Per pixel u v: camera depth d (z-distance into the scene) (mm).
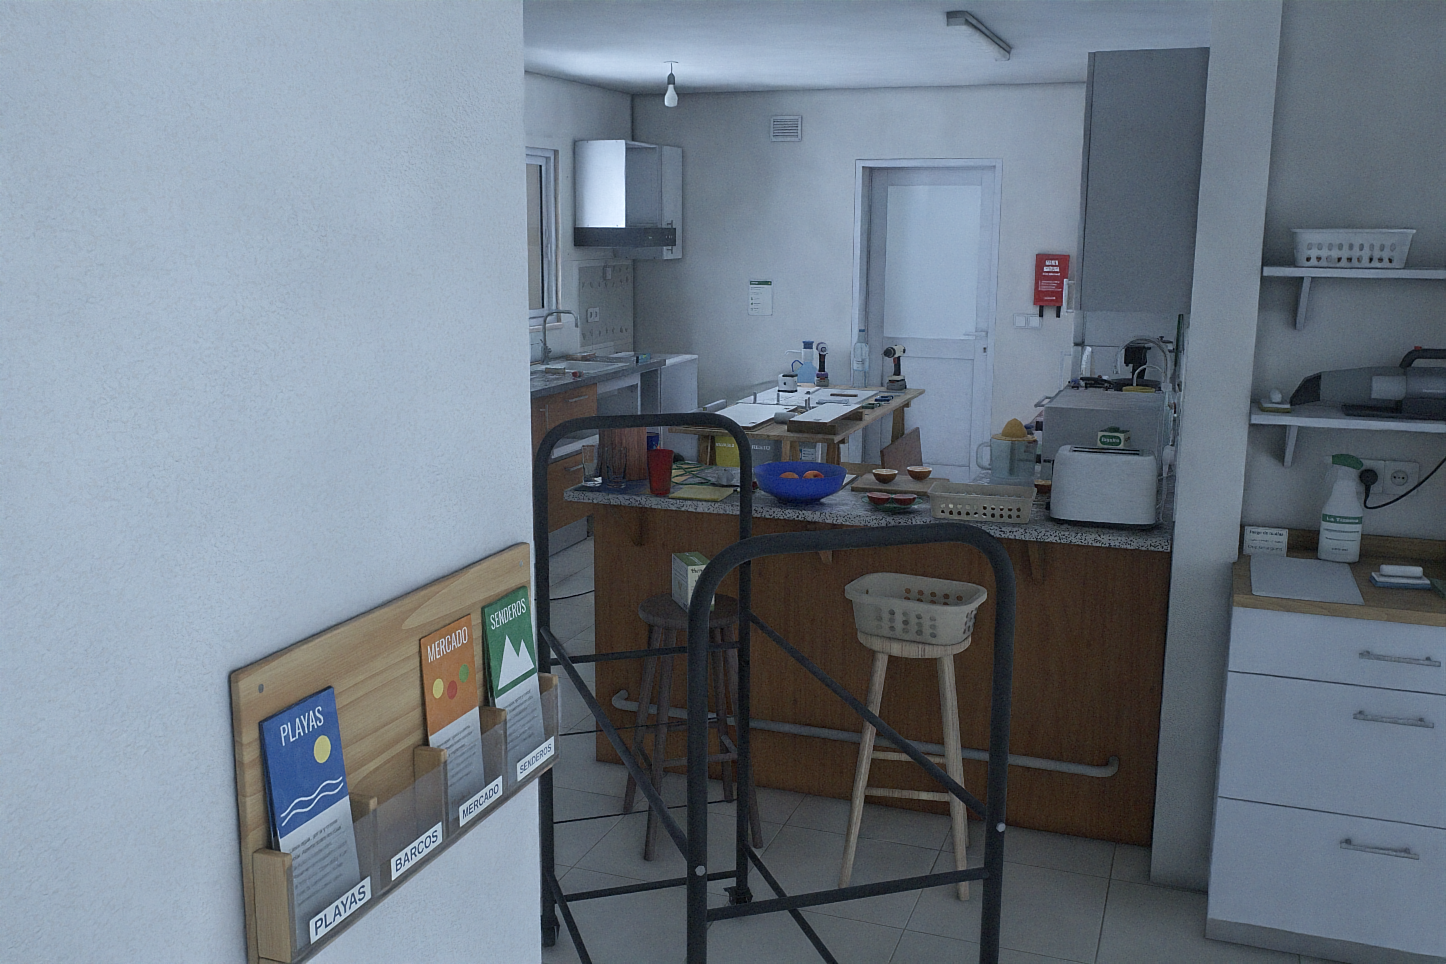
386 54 1285
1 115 888
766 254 8589
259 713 1155
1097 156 3791
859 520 3642
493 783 1477
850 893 2000
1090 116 3781
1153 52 3694
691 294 8812
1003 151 7976
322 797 1225
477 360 1484
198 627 1099
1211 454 3300
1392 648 2952
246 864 1162
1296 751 3060
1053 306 8030
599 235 8017
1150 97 3717
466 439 1474
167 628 1066
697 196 8682
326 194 1215
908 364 8615
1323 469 3422
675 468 4260
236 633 1143
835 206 8381
